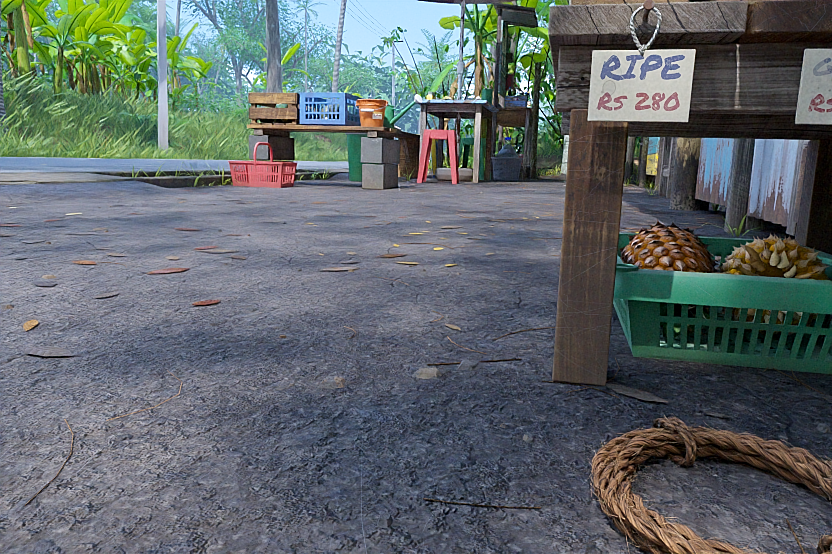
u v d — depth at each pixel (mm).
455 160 5224
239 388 505
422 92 8948
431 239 1500
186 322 698
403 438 423
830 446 430
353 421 448
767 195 1703
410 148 6783
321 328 690
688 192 2688
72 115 13479
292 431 429
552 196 3685
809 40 459
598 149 502
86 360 562
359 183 4798
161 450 396
